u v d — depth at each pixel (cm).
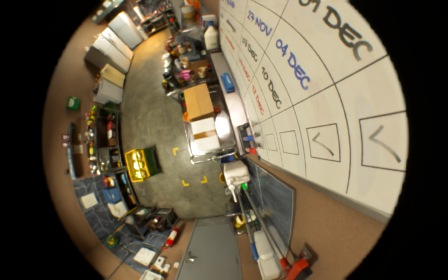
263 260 28.4
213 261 58.5
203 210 162.2
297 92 10.4
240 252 69.0
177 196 163.0
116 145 145.8
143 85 172.7
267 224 40.5
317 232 7.4
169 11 122.8
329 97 5.7
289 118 14.2
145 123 168.6
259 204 54.9
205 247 84.3
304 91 9.0
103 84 92.3
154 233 101.6
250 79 24.2
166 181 164.1
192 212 161.6
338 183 5.5
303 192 14.0
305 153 11.8
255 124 32.3
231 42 24.4
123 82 164.2
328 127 6.9
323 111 7.1
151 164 140.8
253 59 17.9
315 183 9.5
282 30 6.4
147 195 161.7
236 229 82.0
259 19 8.1
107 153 110.1
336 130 5.8
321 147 8.4
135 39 148.9
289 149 16.3
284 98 13.8
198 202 162.9
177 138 167.9
